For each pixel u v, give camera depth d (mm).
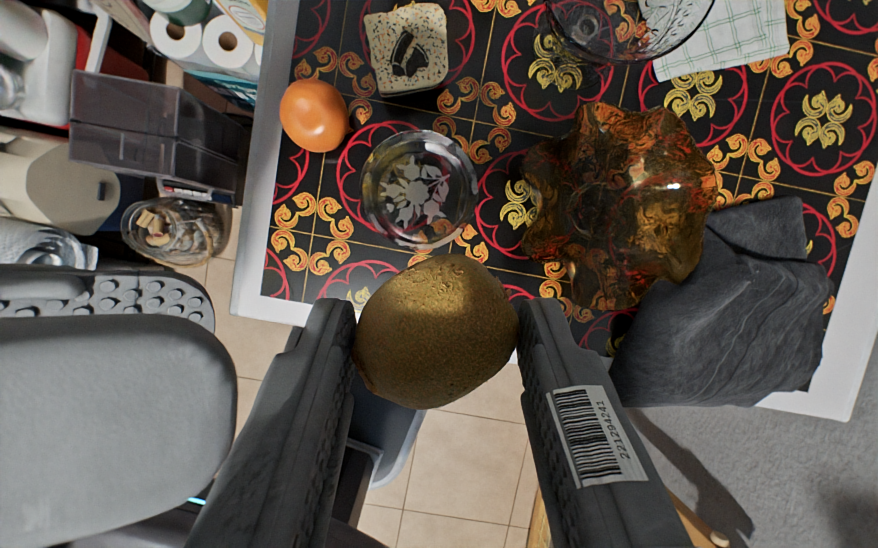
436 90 383
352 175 390
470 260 114
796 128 398
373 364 100
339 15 372
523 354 116
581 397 80
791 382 414
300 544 71
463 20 376
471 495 1171
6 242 673
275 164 389
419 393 99
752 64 389
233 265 1069
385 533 1177
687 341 384
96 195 826
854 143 401
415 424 880
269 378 83
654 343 379
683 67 378
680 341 377
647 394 402
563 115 389
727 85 391
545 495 86
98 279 79
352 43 375
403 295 103
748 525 565
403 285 106
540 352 93
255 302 405
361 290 404
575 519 74
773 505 534
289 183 389
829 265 416
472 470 1162
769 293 373
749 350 390
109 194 858
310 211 393
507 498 1176
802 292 369
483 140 390
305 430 74
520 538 1193
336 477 88
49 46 704
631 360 397
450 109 385
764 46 383
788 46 383
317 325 98
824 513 470
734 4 377
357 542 349
